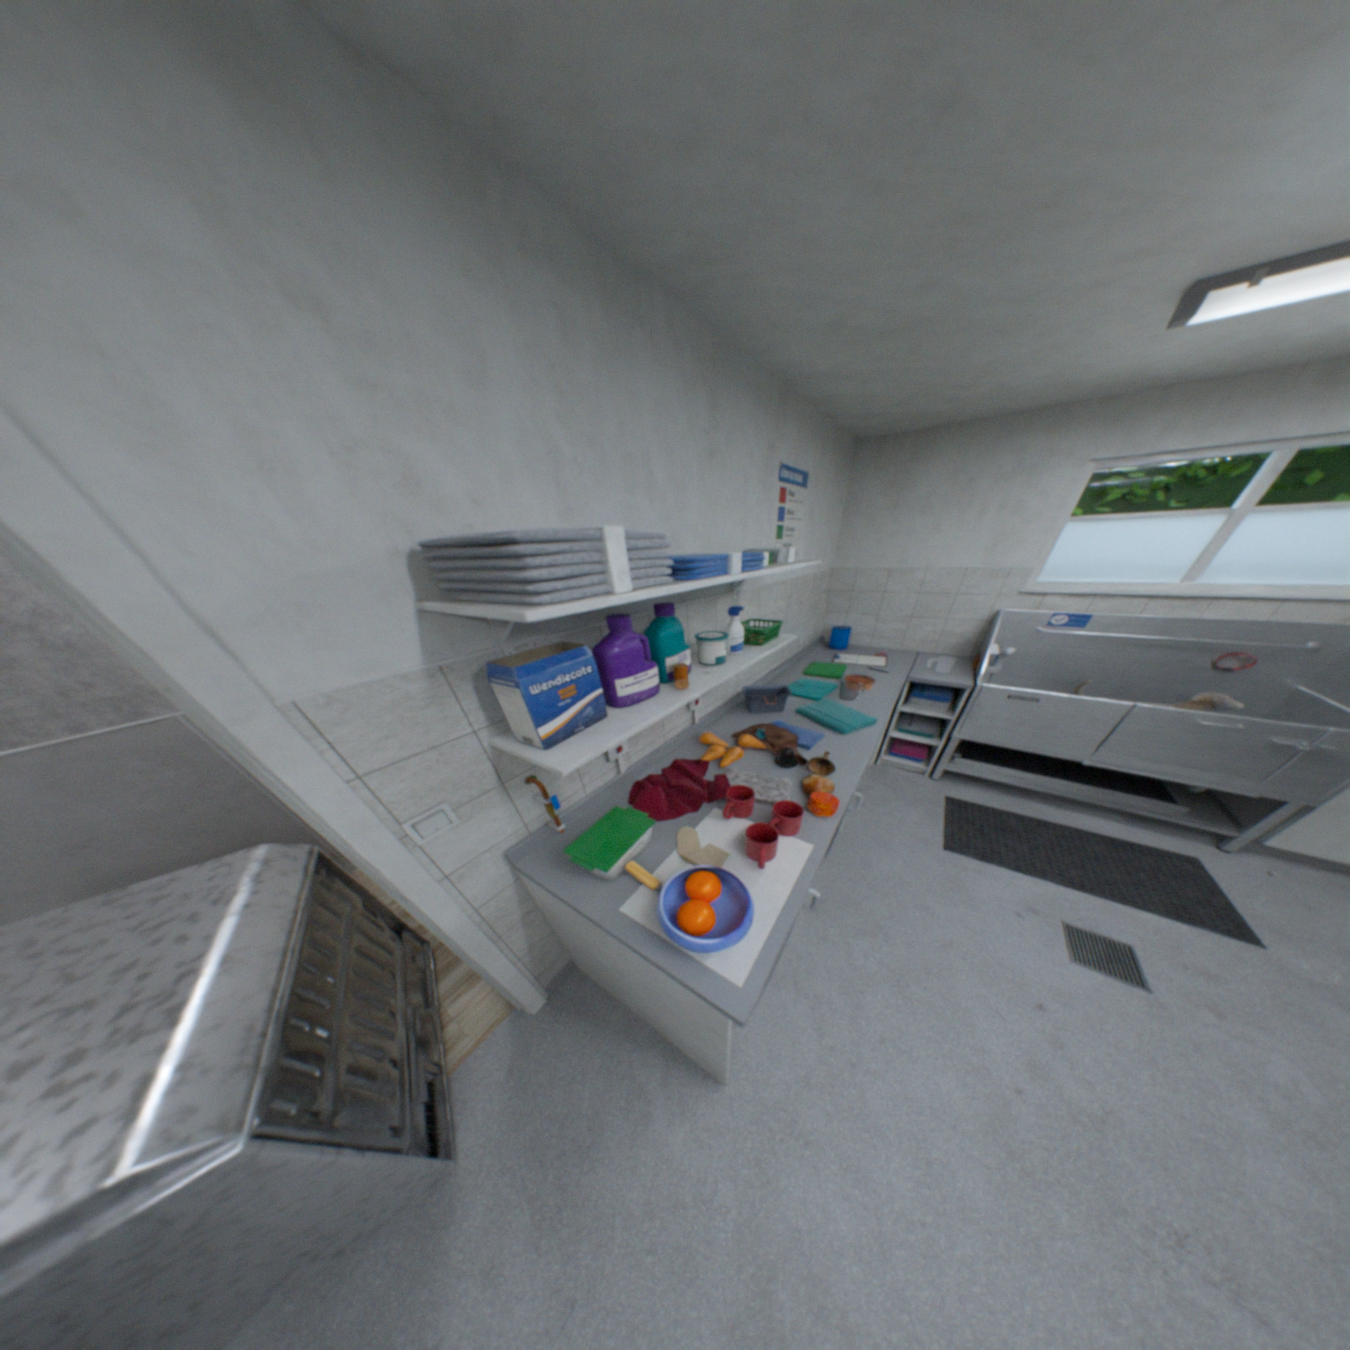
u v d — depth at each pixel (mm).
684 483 1046
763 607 1761
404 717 643
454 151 485
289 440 448
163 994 630
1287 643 1662
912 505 2122
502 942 1018
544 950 1188
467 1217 868
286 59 372
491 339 580
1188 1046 1102
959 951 1378
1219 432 1486
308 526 483
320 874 1049
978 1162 915
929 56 431
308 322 433
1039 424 1718
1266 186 616
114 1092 514
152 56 322
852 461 2158
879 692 1876
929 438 1936
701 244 687
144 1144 472
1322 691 1612
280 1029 667
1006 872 1689
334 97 400
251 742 494
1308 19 412
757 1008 1234
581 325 684
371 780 631
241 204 376
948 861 1758
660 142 511
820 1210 858
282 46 368
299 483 465
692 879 790
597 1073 1097
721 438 1118
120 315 345
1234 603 1697
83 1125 485
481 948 950
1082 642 2029
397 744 647
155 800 1265
